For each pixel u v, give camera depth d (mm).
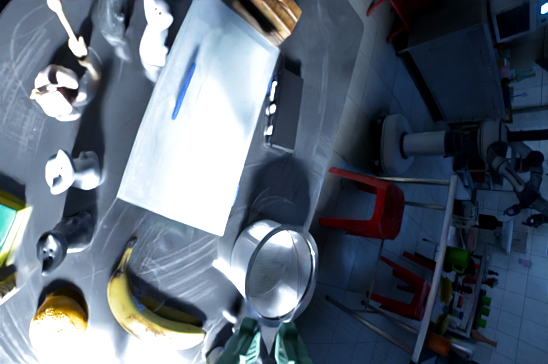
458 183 1083
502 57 1752
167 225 330
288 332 176
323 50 489
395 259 2144
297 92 416
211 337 374
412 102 2219
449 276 1095
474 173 2965
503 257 3082
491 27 1383
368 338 1971
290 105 409
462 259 981
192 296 354
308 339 1526
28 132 220
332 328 1664
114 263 288
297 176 463
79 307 250
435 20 1677
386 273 2060
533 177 1017
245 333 175
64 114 234
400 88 2068
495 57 1446
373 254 1910
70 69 245
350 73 542
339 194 1620
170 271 334
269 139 409
